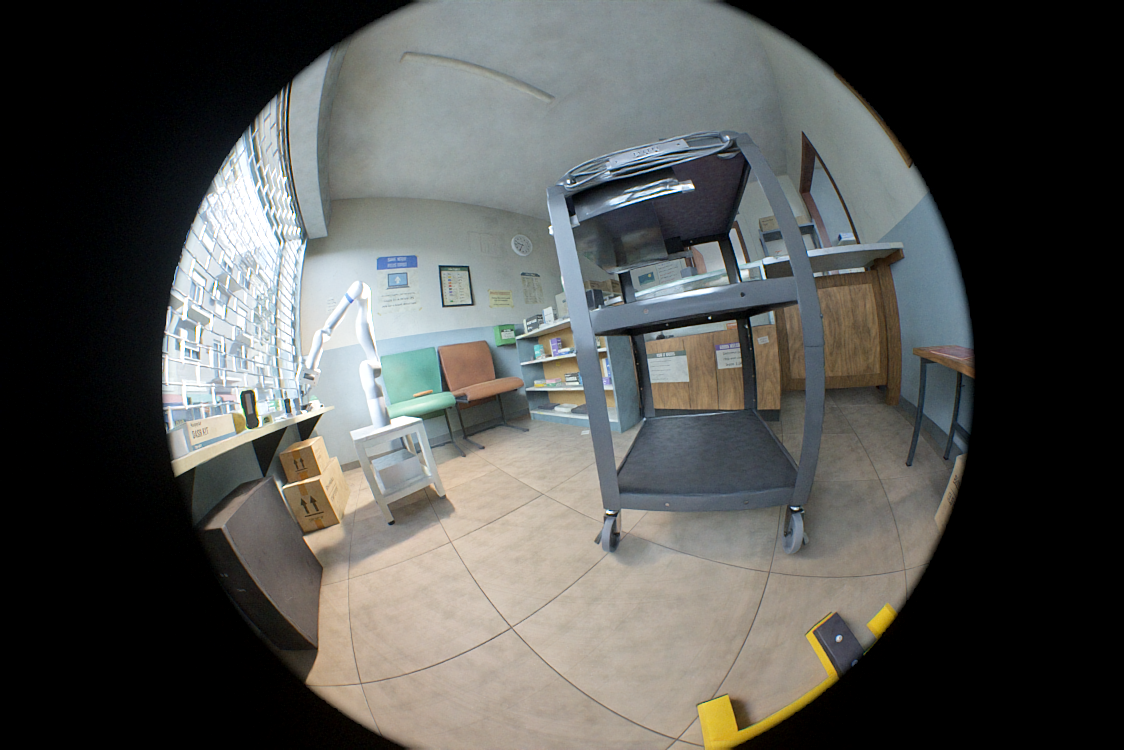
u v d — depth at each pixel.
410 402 1.341
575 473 1.125
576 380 1.946
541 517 0.806
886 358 0.540
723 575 0.369
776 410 1.056
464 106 0.878
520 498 0.960
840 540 0.238
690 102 0.918
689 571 0.425
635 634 0.290
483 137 1.281
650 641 0.262
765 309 0.608
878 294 0.516
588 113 1.182
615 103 1.059
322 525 0.595
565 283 0.541
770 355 1.022
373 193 1.390
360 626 0.215
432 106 0.762
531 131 1.337
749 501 0.411
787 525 0.350
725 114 0.939
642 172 0.400
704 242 0.873
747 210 2.155
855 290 0.657
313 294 1.185
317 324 1.239
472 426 2.226
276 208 0.434
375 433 0.775
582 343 0.548
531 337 2.395
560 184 0.473
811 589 0.184
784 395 1.398
